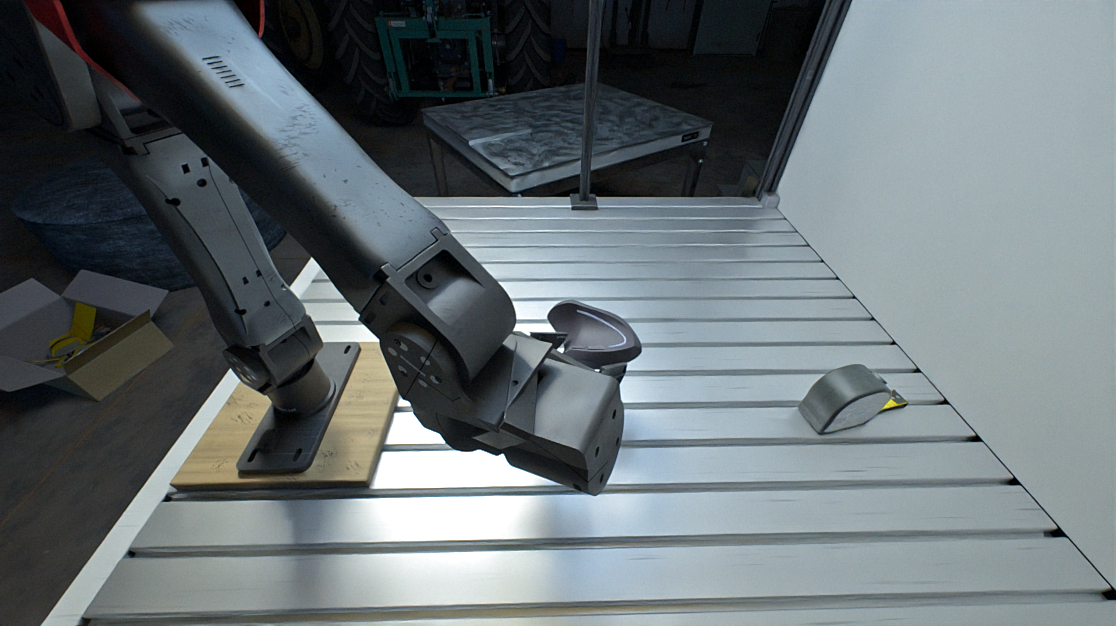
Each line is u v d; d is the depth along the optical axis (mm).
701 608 376
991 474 462
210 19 190
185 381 1594
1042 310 434
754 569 389
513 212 900
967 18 508
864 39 671
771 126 3951
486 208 912
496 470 459
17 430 1428
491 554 396
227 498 444
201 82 181
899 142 607
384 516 421
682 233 842
